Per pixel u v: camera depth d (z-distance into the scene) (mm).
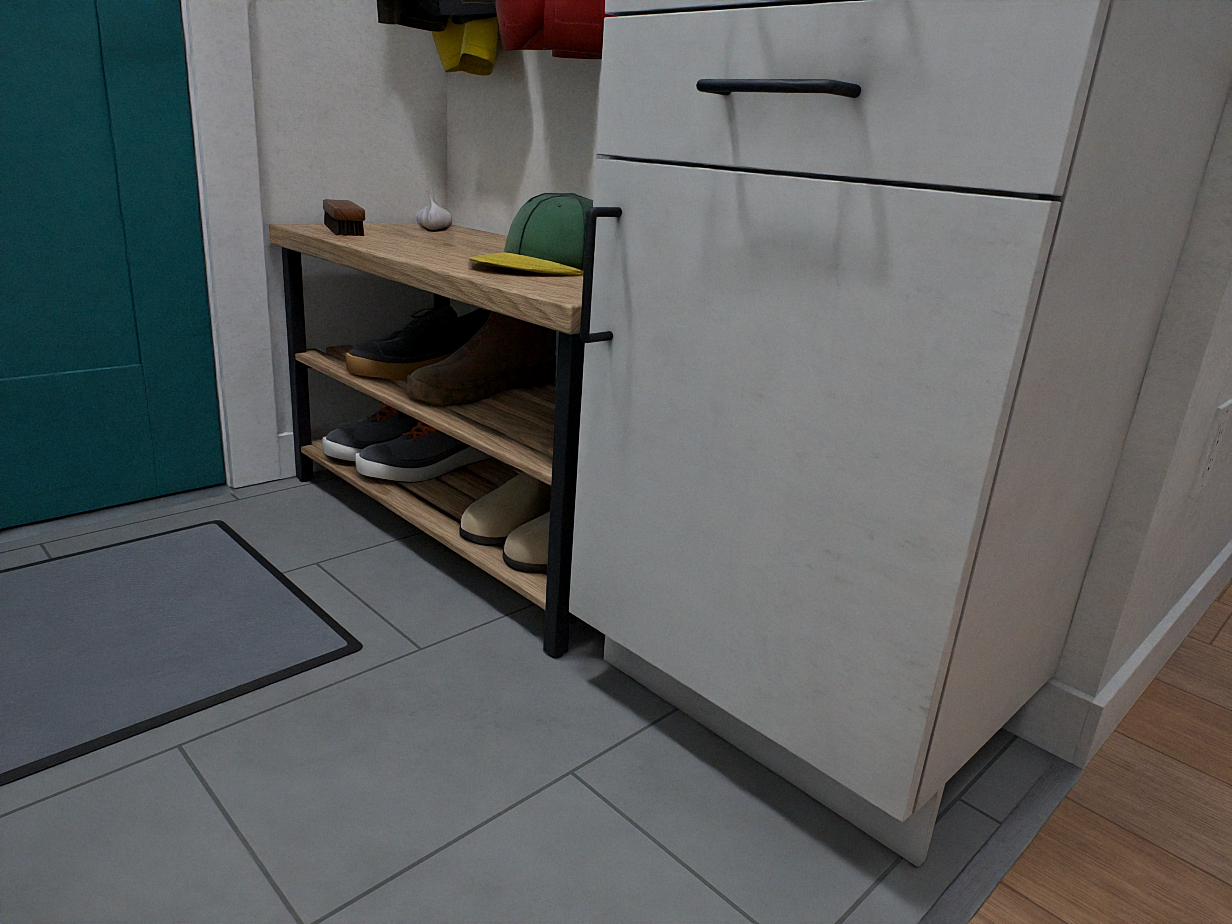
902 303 662
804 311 727
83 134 1268
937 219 629
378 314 1687
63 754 895
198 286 1435
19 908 725
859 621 748
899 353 671
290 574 1292
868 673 751
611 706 1046
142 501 1480
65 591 1189
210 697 1000
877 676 745
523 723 1003
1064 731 1006
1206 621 1367
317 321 1602
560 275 1153
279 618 1165
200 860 785
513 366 1390
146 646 1082
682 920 763
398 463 1451
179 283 1413
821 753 807
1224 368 943
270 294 1525
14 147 1215
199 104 1340
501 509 1278
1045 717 1019
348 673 1069
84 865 771
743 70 724
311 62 1456
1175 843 898
